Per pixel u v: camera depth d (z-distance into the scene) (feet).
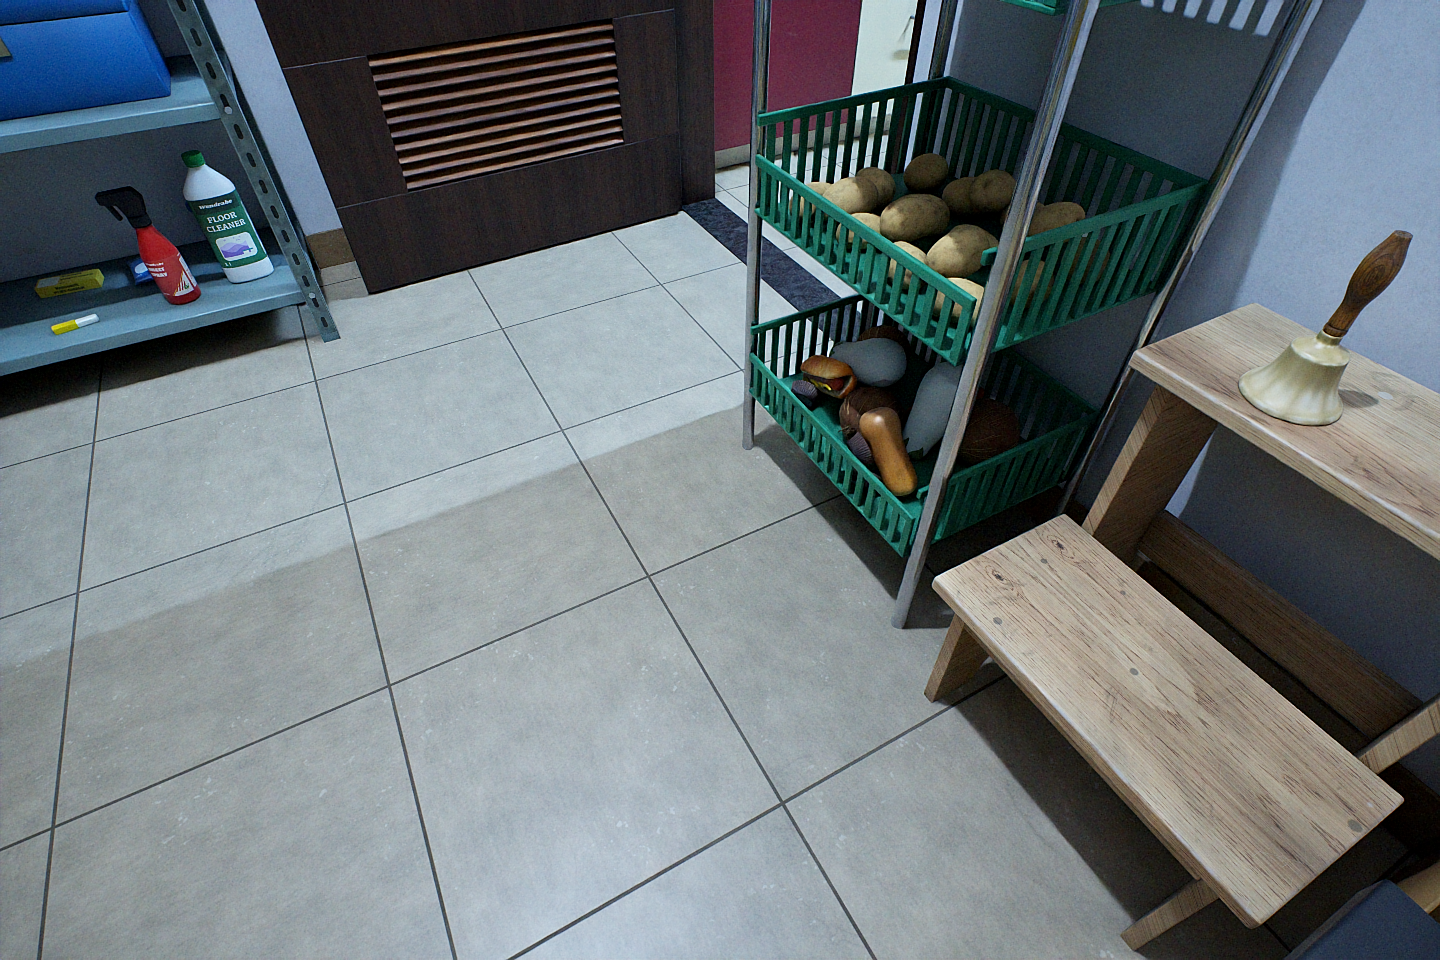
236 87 5.094
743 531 3.996
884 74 7.492
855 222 2.722
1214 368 2.301
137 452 4.495
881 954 2.585
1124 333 3.173
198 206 4.698
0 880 2.781
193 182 4.630
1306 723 2.322
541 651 3.471
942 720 3.207
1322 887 2.724
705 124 6.471
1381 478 1.949
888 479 3.407
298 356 5.202
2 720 3.245
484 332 5.398
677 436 4.557
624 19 5.472
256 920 2.677
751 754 3.105
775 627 3.555
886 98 3.305
